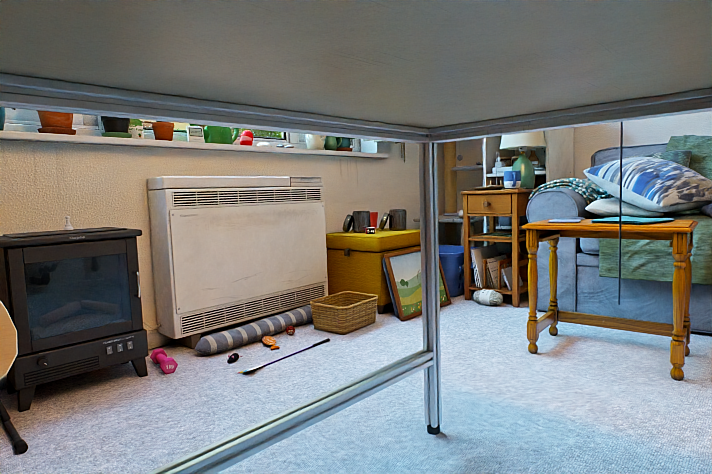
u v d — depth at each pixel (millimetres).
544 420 1224
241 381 1551
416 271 2369
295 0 350
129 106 613
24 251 1362
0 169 1550
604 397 1344
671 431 1148
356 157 2820
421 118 943
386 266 2245
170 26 394
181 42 436
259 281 2115
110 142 1742
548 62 550
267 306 2156
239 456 753
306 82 607
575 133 2909
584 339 1855
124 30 400
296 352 1799
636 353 1683
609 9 390
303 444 1147
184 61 496
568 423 1204
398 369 1048
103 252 1509
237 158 2213
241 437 778
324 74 570
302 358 1750
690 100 759
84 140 1678
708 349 1698
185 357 1805
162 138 1917
